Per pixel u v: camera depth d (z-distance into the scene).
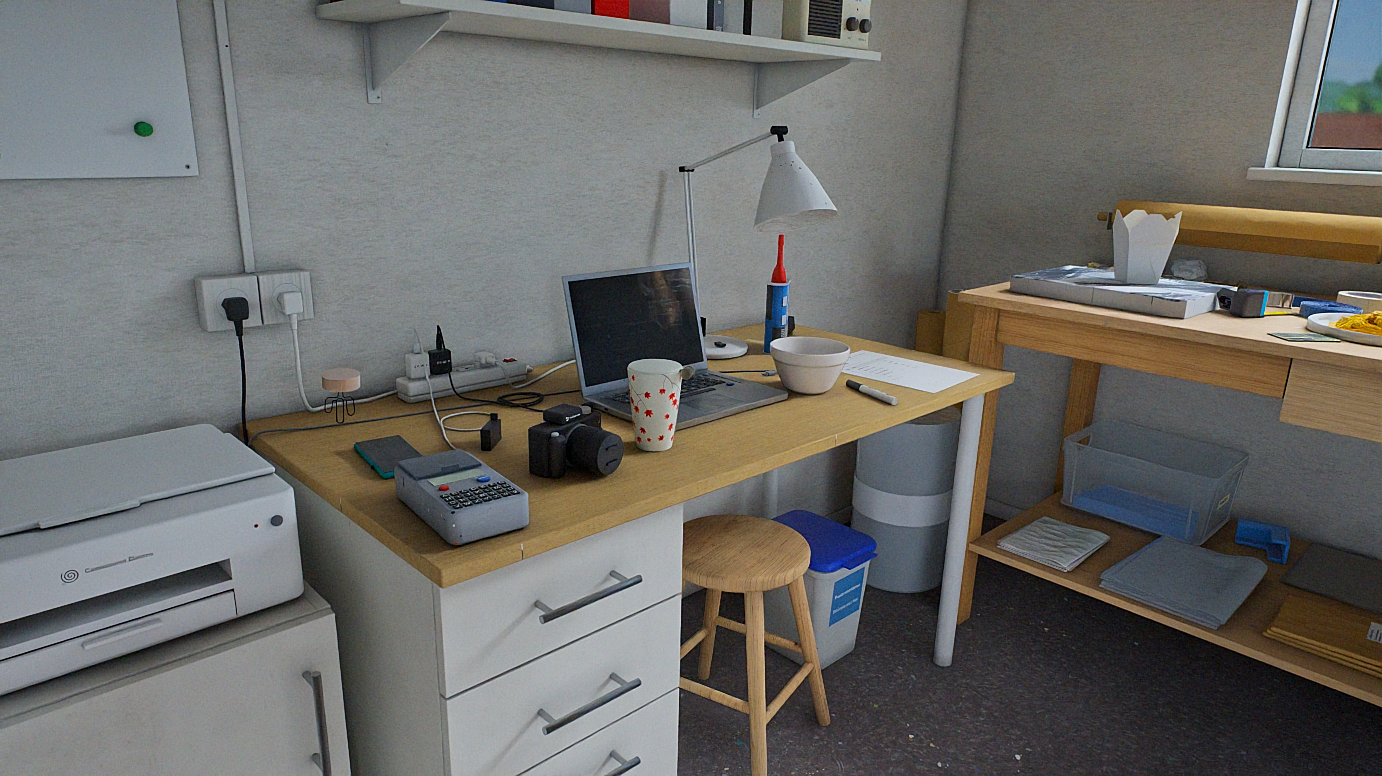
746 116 2.205
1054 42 2.597
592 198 1.934
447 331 1.760
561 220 1.890
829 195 2.501
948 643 2.133
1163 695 2.063
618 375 1.707
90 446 1.275
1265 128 2.258
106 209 1.321
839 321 2.667
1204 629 1.891
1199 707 2.023
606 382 1.687
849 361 2.013
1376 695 1.679
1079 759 1.843
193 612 1.083
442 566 1.038
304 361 1.576
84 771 0.995
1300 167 2.307
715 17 1.794
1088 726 1.948
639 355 1.744
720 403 1.633
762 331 2.298
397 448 1.377
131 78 1.297
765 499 2.486
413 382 1.630
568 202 1.892
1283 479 2.370
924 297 2.972
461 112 1.678
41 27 1.213
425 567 1.057
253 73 1.418
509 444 1.440
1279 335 1.716
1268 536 2.285
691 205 2.072
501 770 1.203
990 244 2.853
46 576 0.971
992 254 2.854
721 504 2.472
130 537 1.021
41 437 1.328
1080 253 2.651
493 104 1.720
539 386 1.764
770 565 1.680
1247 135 2.289
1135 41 2.440
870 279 2.731
